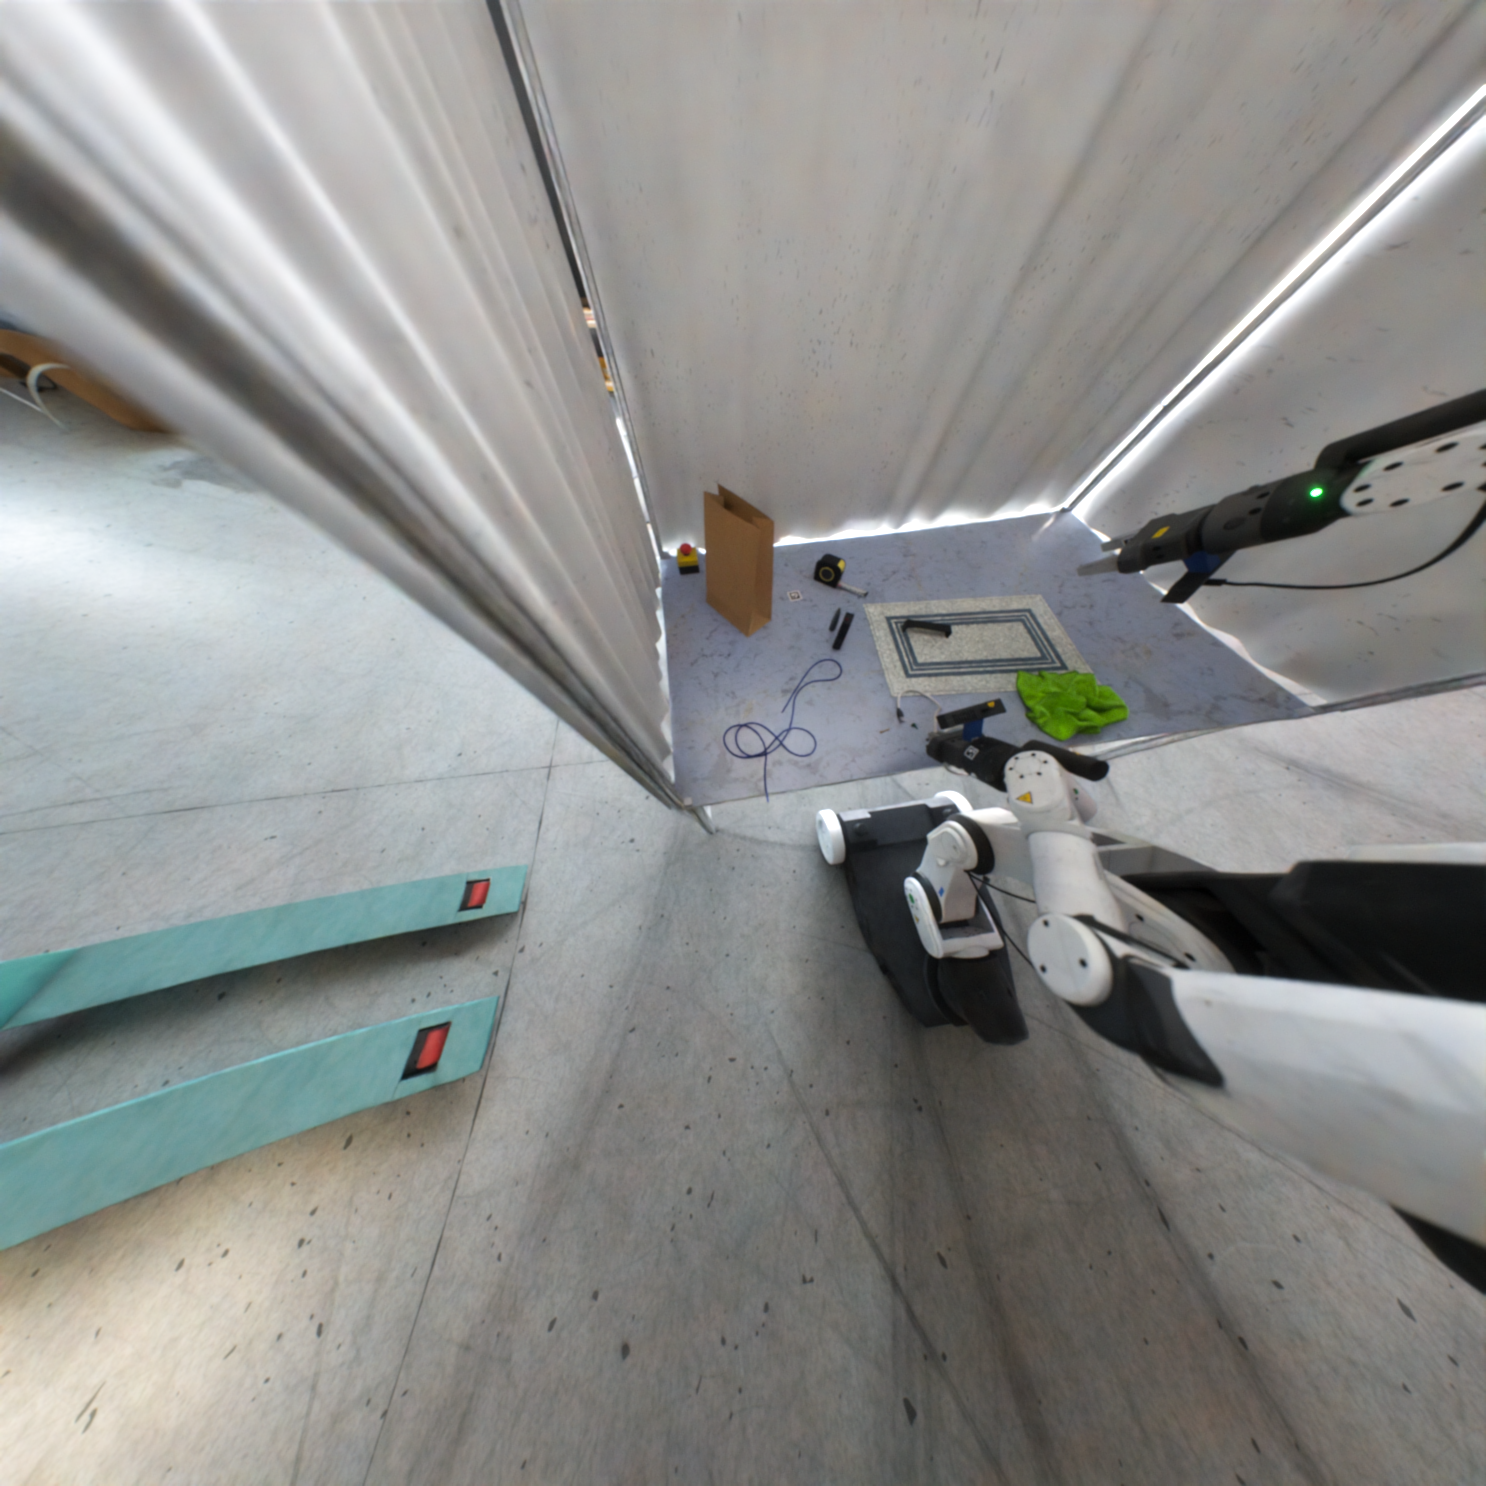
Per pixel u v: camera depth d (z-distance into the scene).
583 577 0.433
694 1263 0.942
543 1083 1.067
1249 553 0.952
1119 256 0.790
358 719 1.622
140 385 0.111
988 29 0.580
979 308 0.787
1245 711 0.885
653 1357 0.901
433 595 0.179
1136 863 0.588
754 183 0.615
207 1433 0.911
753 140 0.589
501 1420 0.885
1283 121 0.724
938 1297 0.937
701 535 1.114
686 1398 0.885
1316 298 0.878
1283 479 0.545
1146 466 1.088
